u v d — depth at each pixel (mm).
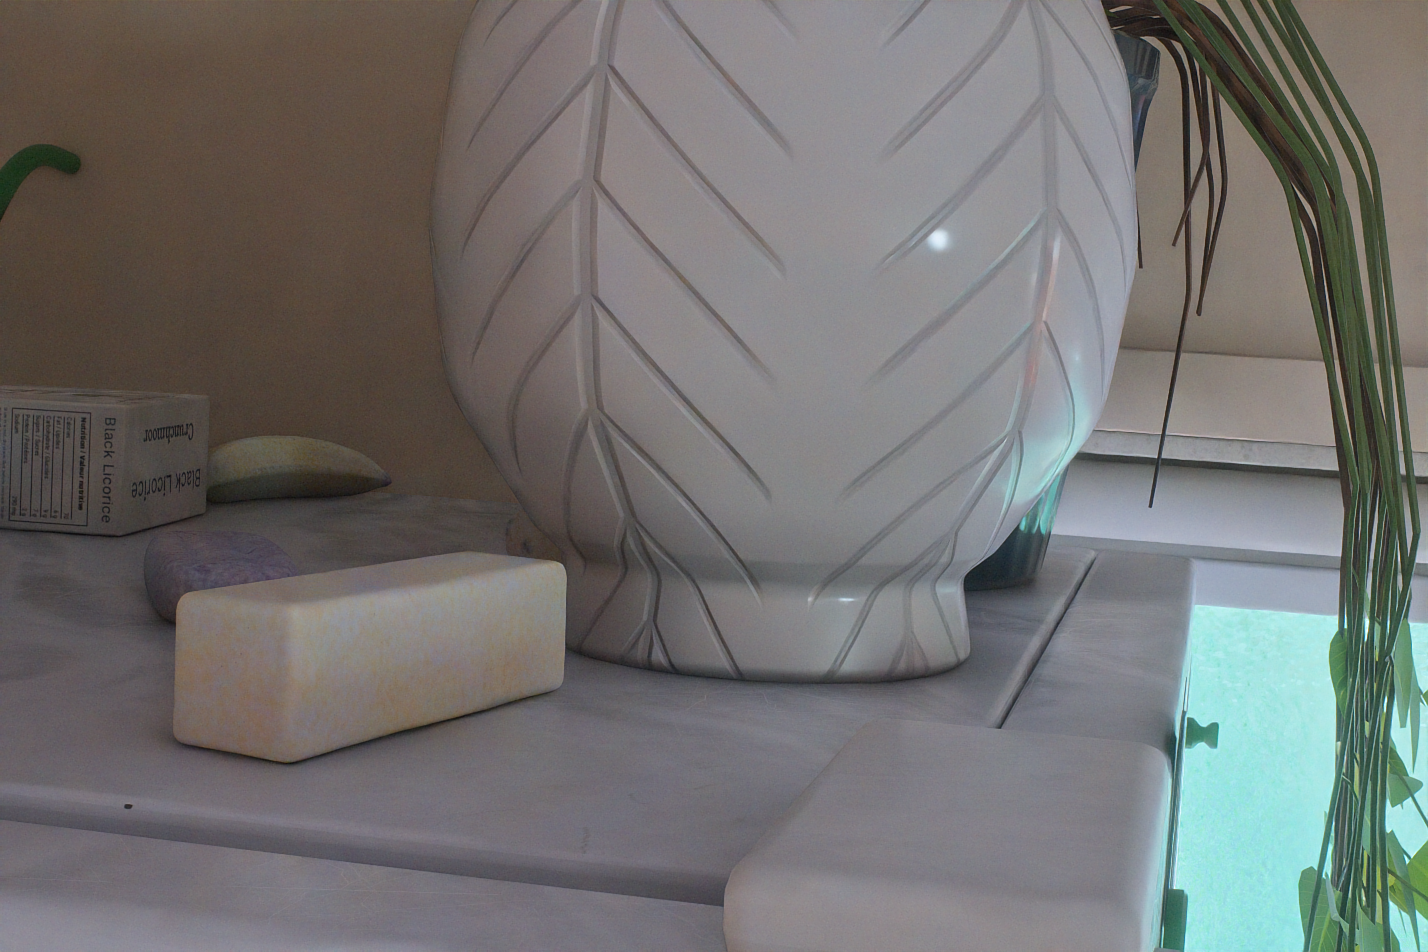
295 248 1171
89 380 1203
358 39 1156
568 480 609
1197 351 1072
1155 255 1074
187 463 917
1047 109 585
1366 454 707
